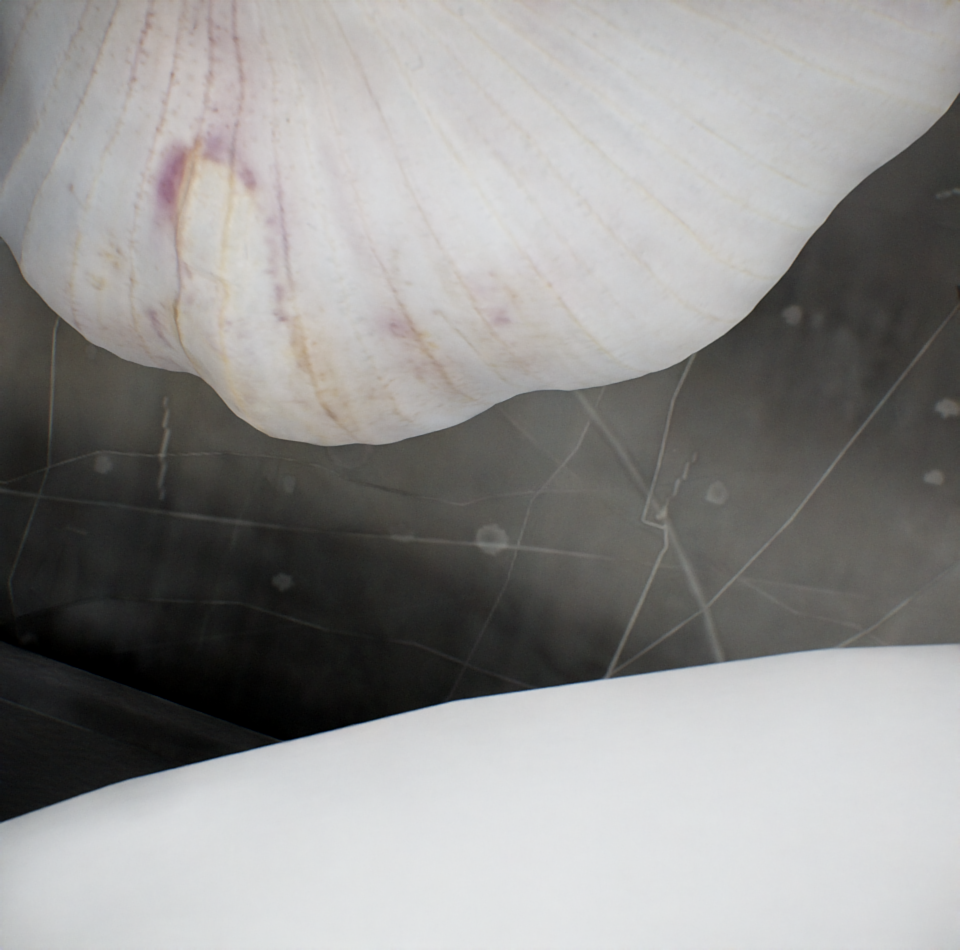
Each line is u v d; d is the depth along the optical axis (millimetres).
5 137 142
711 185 129
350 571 177
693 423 170
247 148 129
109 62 131
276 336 135
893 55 129
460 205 126
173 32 128
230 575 179
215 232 132
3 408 180
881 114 131
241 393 139
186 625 180
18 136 140
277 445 177
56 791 157
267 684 180
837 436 169
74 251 139
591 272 129
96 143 134
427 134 125
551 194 126
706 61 125
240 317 134
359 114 125
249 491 178
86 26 130
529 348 134
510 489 174
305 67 126
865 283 166
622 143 126
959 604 169
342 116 126
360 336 135
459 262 128
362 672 178
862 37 127
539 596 175
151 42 128
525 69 124
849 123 130
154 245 135
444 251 128
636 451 171
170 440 178
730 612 172
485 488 174
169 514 179
